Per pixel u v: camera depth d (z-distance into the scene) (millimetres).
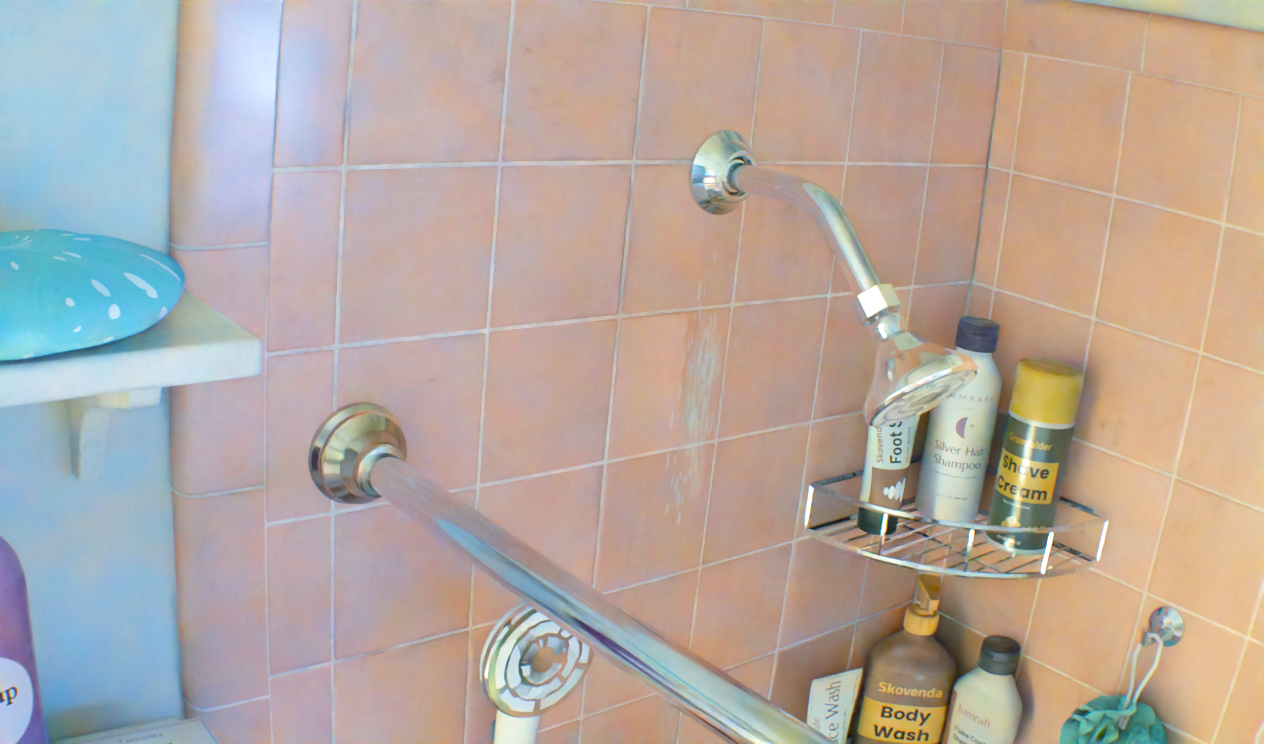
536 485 899
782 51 933
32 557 690
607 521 953
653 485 973
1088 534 1090
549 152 827
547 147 825
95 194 661
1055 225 1086
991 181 1135
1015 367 1137
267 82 689
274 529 772
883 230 1064
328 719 838
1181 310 995
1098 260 1055
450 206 791
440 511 700
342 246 751
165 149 681
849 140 1008
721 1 882
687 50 875
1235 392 961
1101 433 1070
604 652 588
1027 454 1051
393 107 745
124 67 650
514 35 784
